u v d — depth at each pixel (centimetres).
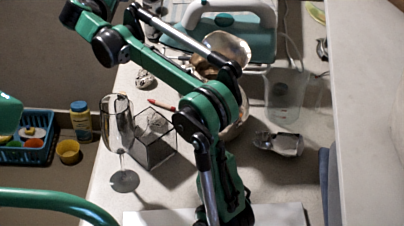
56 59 234.2
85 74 238.3
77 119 243.1
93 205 87.6
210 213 84.5
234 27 137.0
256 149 133.3
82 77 239.6
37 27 224.3
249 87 146.1
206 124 80.3
